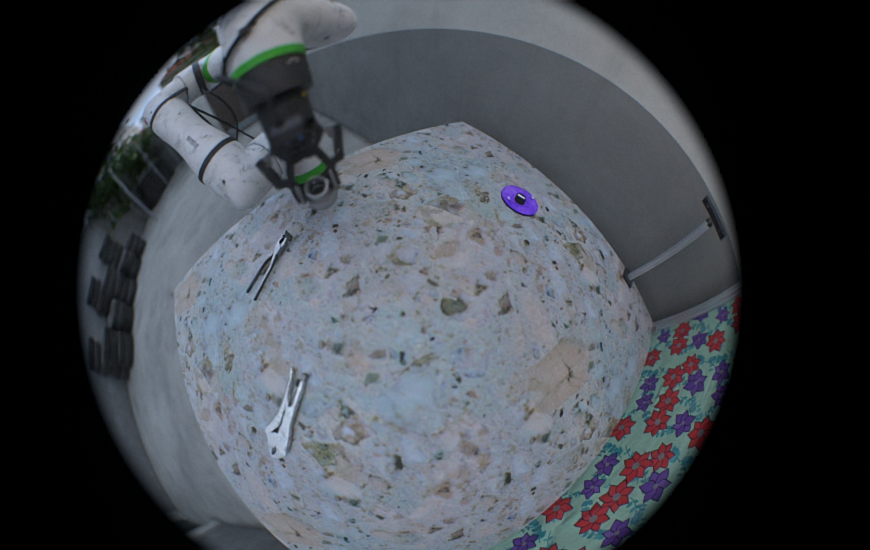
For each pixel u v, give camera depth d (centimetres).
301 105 14.3
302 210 49.2
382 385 34.2
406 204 48.9
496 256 43.6
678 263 21.8
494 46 30.3
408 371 35.1
